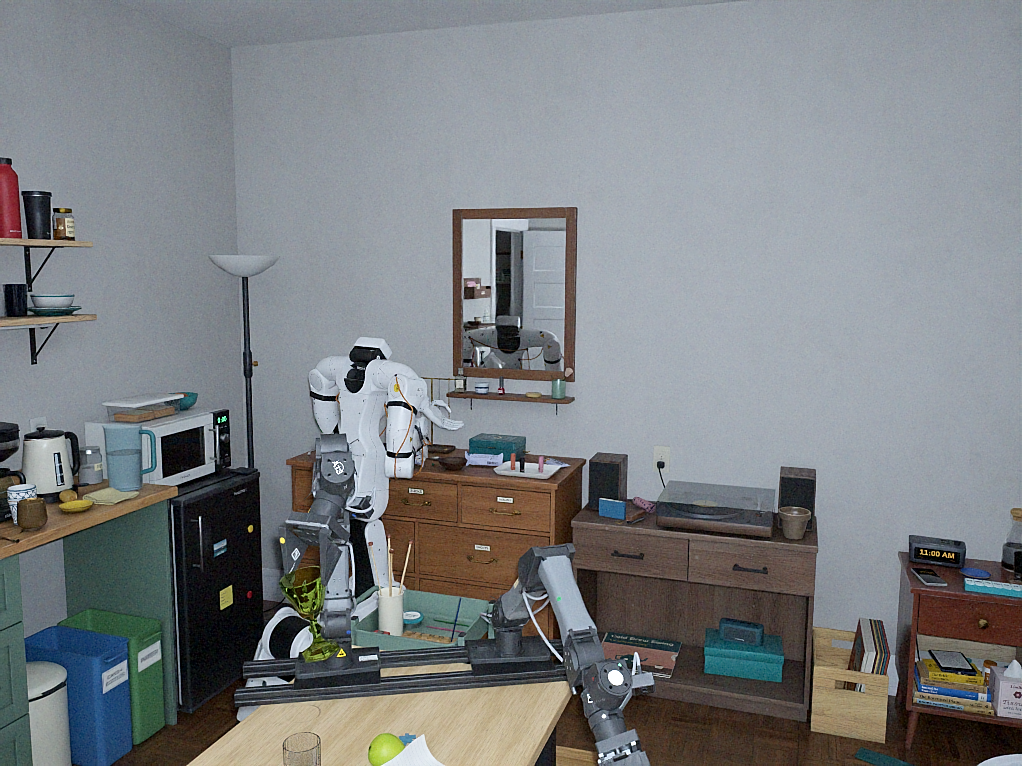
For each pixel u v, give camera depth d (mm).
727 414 3477
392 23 3606
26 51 2976
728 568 3145
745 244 3377
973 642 3224
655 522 3297
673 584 3612
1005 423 3156
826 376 3338
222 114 3984
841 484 3367
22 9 2954
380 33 3762
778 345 3382
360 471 2964
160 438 3116
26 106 2986
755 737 3071
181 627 3127
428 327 3860
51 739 2689
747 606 3522
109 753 2865
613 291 3569
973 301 3143
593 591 3660
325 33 3768
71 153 3177
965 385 3184
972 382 3176
